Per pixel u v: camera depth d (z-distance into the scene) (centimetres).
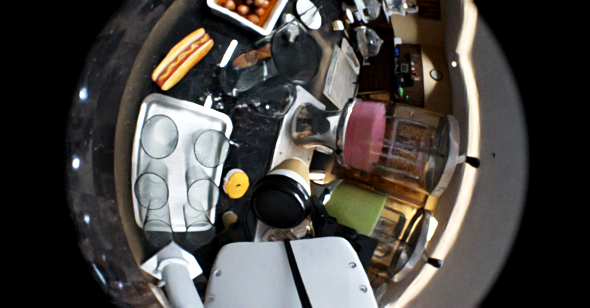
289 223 13.9
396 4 197.4
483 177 65.4
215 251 9.0
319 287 5.3
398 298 128.4
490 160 53.6
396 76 219.7
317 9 37.5
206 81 25.3
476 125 90.5
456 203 112.3
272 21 26.1
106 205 35.2
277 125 44.7
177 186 25.7
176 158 24.6
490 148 54.6
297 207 13.0
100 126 28.0
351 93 74.7
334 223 11.5
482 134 74.0
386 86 233.0
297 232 67.7
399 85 218.5
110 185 40.3
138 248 16.4
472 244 48.3
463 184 112.9
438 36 131.7
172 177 24.5
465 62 86.6
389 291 179.0
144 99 15.0
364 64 275.3
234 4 18.5
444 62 160.9
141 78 13.5
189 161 27.2
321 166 71.3
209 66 24.4
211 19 18.9
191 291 19.0
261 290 5.1
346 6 50.1
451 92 163.1
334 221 12.0
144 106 15.4
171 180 24.3
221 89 28.7
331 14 46.6
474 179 87.5
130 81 11.6
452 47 100.0
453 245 87.5
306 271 6.4
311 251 8.0
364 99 219.6
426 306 57.1
